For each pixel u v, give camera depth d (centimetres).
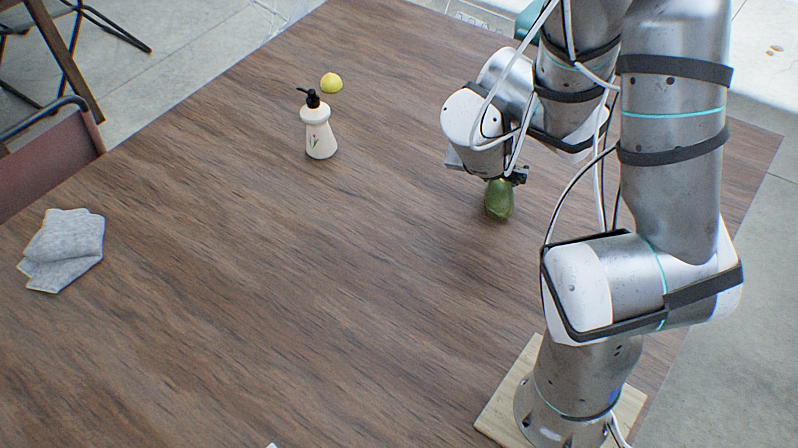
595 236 74.0
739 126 143.2
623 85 64.2
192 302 117.1
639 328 67.7
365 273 120.0
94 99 266.6
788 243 219.1
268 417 102.0
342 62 164.8
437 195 132.6
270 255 123.7
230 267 122.1
